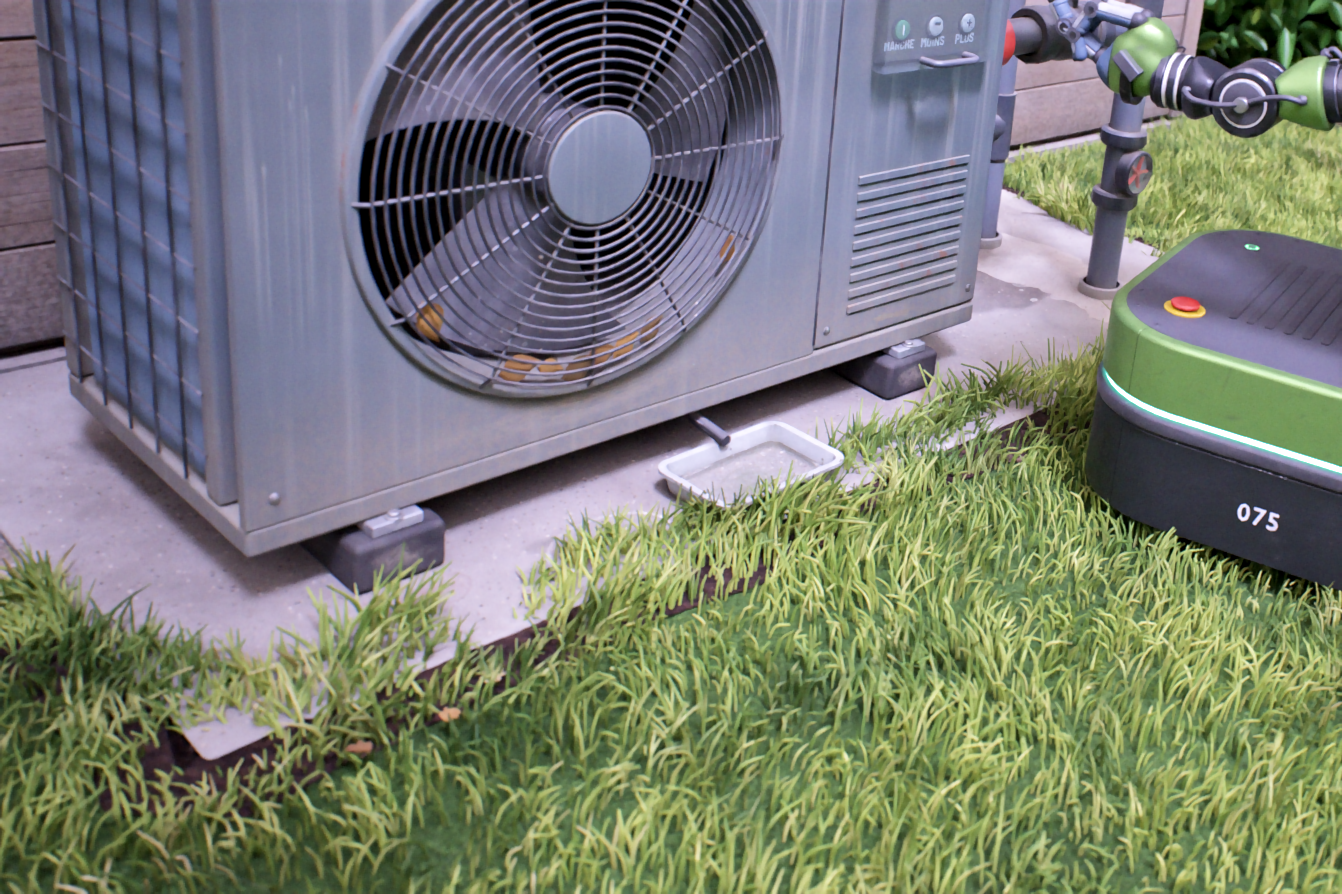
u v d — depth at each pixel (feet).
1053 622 4.909
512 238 4.536
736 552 4.922
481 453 4.764
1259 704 4.605
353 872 3.505
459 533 4.895
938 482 5.585
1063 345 6.604
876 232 5.938
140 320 4.500
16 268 5.478
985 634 4.842
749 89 5.110
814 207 5.616
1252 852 3.952
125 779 3.728
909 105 5.860
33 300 5.556
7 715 3.871
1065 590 5.151
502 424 4.794
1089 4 4.990
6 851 3.486
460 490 5.142
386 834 3.698
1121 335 5.385
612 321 4.941
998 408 6.321
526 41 4.368
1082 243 8.474
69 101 4.620
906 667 4.609
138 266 4.428
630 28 6.157
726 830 3.679
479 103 4.503
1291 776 4.380
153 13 4.031
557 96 4.850
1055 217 8.837
